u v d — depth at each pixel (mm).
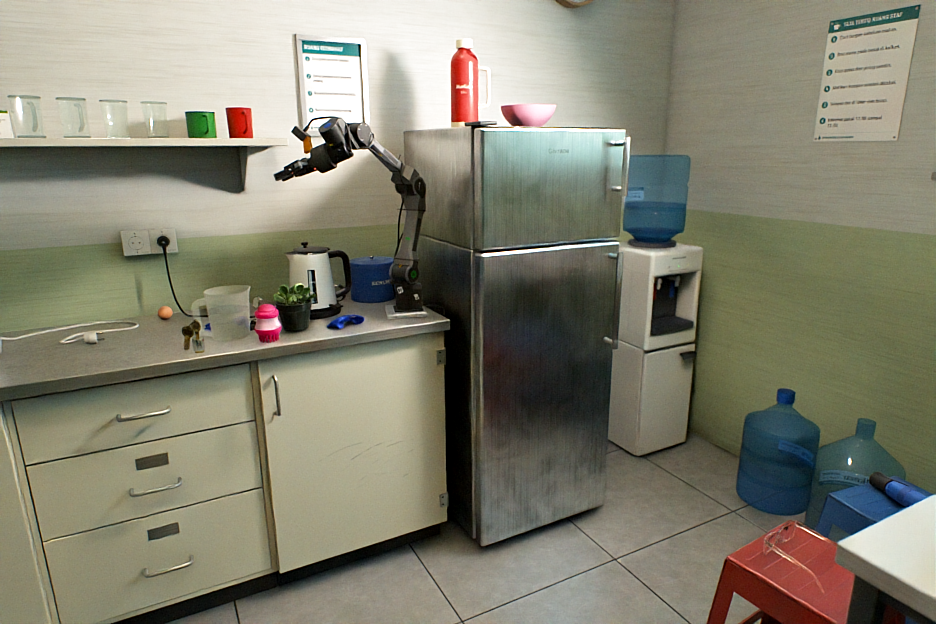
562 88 2579
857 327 2223
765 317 2558
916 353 2059
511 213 1833
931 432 2049
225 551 1811
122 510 1645
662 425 2774
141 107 1881
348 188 2245
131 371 1536
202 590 1808
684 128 2807
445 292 2081
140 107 1880
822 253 2304
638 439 2727
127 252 1918
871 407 2216
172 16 1864
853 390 2266
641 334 2619
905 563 957
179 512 1720
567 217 1935
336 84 2137
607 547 2151
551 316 1998
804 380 2437
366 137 1721
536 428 2080
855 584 1019
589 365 2128
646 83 2783
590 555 2109
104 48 1803
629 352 2702
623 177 1936
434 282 2153
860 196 2155
